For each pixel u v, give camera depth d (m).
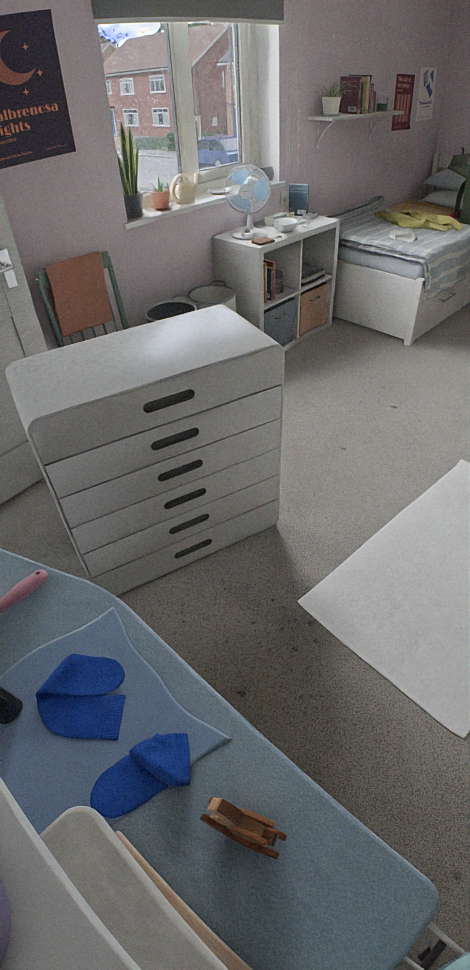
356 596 1.829
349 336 3.384
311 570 1.932
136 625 0.799
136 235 2.495
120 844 0.481
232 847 0.560
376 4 2.783
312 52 2.665
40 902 0.239
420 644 1.670
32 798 0.606
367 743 1.442
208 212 2.750
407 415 2.667
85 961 0.217
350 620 1.756
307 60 2.672
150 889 0.446
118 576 1.804
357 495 2.229
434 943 0.989
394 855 0.543
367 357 3.156
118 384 1.368
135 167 2.336
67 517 1.518
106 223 2.342
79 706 0.698
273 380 1.591
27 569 0.895
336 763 1.405
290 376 3.024
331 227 2.991
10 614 0.823
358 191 3.639
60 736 0.668
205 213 2.738
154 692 0.713
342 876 0.530
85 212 2.236
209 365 1.433
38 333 2.048
